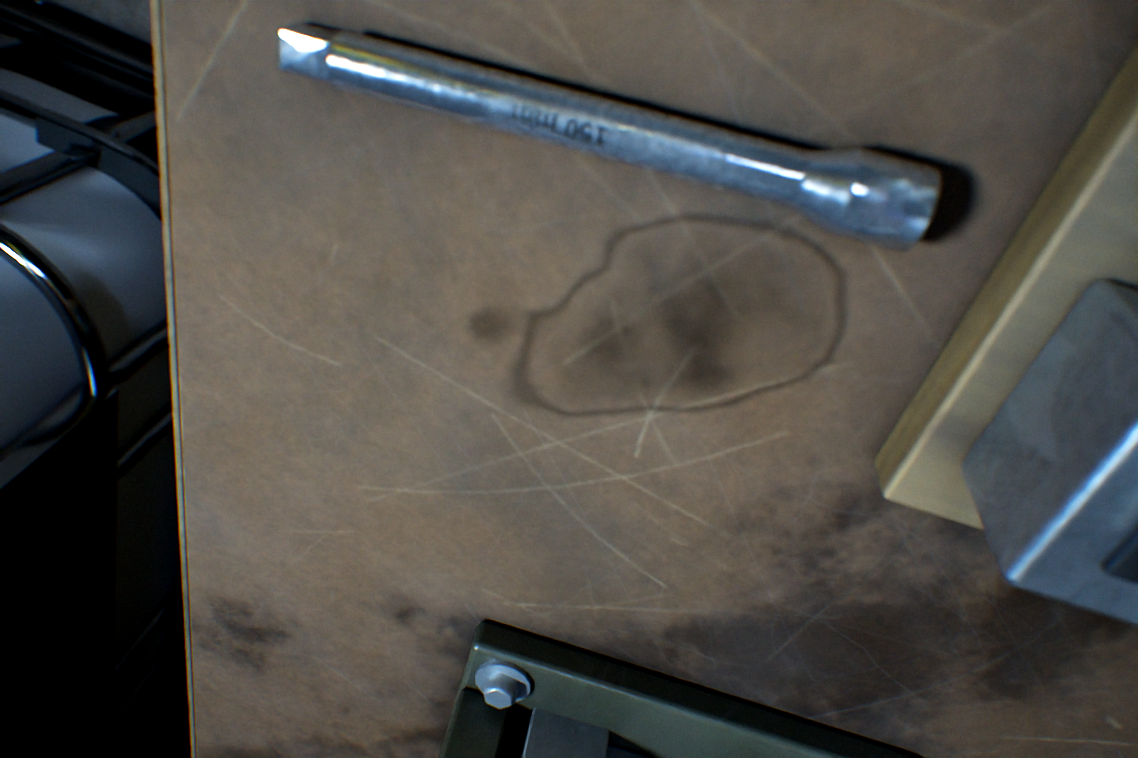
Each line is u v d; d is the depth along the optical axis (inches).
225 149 8.12
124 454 35.94
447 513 10.45
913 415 8.14
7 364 27.34
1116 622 9.56
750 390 8.64
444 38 7.16
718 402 8.80
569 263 8.17
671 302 8.20
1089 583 6.38
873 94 6.82
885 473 8.38
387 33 7.22
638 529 10.04
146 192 34.44
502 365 9.01
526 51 7.10
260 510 11.03
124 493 38.57
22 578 29.50
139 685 50.60
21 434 28.13
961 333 7.65
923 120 6.86
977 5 6.33
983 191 7.10
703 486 9.48
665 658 11.31
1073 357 6.53
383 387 9.47
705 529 9.85
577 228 7.95
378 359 9.26
